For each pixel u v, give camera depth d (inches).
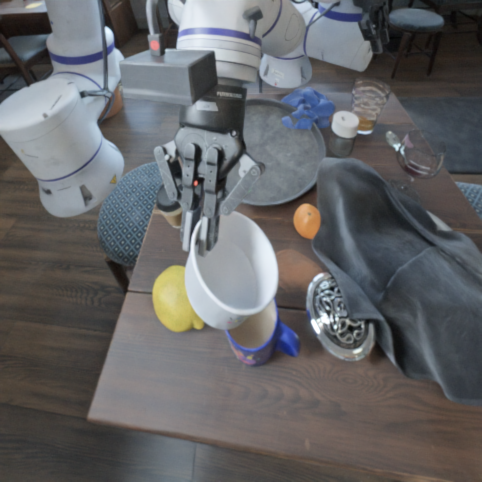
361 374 14.59
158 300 16.36
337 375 14.64
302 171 25.22
